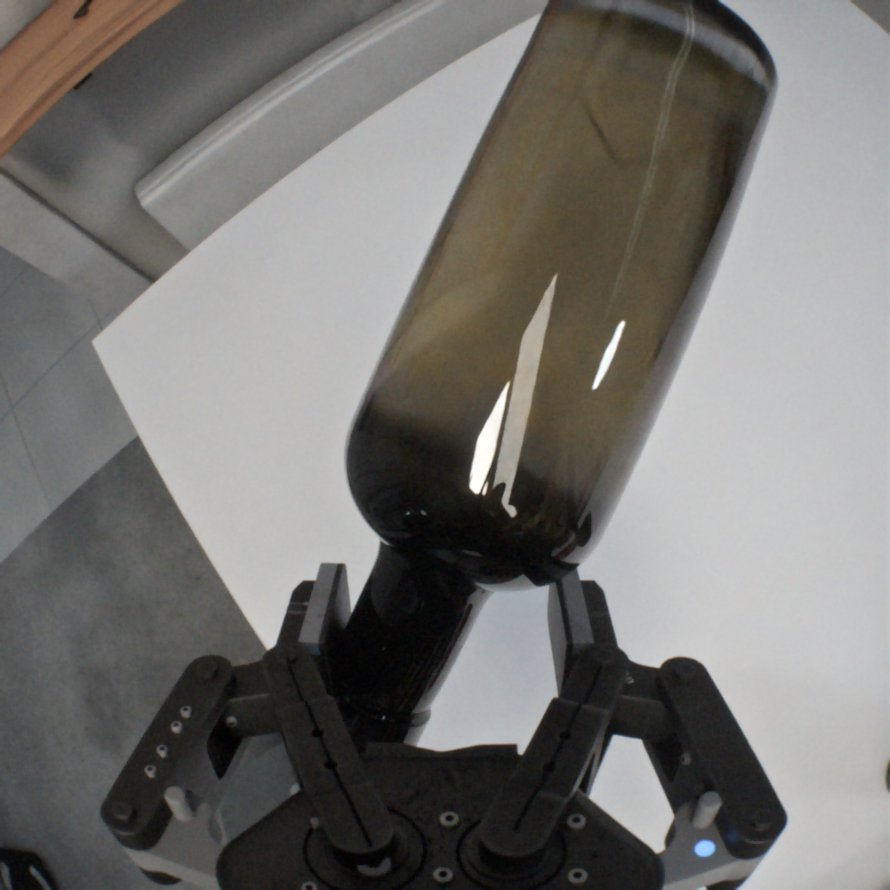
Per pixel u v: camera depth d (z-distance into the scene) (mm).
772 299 457
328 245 518
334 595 184
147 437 516
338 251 516
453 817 117
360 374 496
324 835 113
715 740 130
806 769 395
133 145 655
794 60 485
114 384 530
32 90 361
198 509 499
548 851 109
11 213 583
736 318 459
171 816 120
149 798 117
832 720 399
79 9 366
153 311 535
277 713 148
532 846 103
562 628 173
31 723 1257
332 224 521
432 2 677
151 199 690
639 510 449
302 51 688
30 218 611
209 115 691
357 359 498
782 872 379
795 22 492
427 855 111
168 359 524
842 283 450
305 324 509
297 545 482
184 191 709
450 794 124
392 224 512
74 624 1274
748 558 432
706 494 444
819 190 464
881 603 407
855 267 450
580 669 155
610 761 423
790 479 435
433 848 112
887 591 408
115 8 362
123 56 535
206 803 126
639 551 445
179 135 688
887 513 418
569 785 118
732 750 127
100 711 1234
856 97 470
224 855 108
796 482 434
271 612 477
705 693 144
